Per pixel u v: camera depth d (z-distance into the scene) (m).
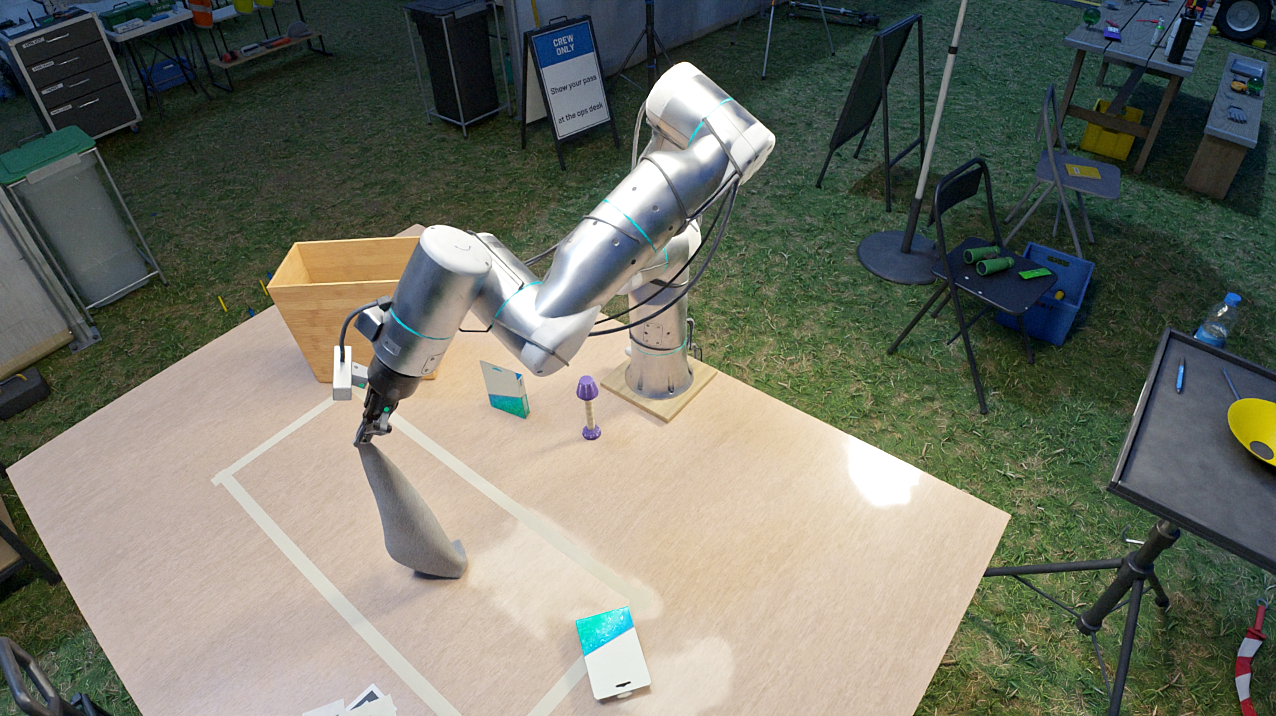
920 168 3.923
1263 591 1.975
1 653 0.979
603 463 1.472
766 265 3.369
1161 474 1.204
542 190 3.975
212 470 1.486
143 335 3.157
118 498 1.431
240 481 1.462
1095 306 3.062
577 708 1.096
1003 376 2.751
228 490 1.444
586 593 1.250
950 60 2.707
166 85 5.740
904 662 1.127
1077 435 2.493
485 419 1.577
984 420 2.562
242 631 1.202
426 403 1.621
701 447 1.494
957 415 2.591
